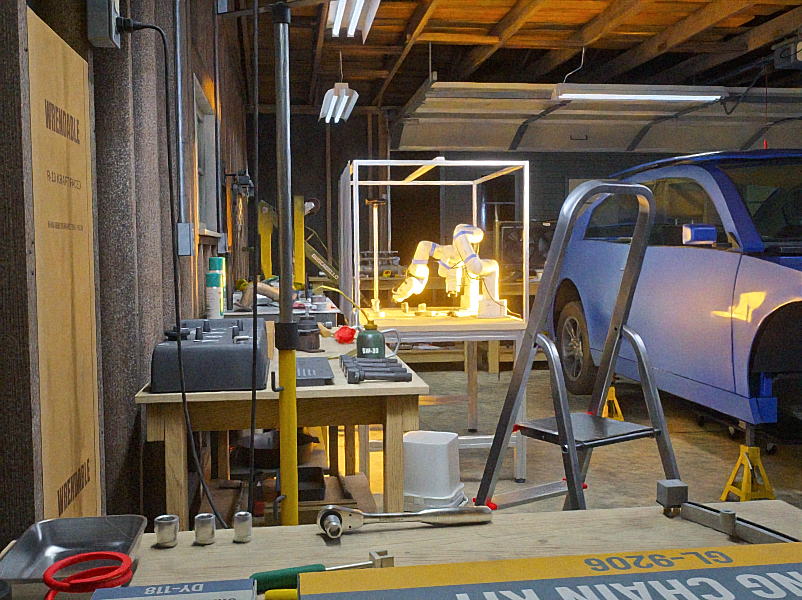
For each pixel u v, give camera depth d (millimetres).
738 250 3588
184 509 1874
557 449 4598
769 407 3469
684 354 3979
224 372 1846
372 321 2291
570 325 5660
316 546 879
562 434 2131
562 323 5771
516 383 2280
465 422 5334
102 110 1917
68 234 1367
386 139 8148
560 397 2140
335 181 8191
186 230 2734
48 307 1244
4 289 1138
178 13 2718
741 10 4932
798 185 5439
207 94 3917
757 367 3424
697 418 5389
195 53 3409
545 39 6142
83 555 601
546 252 7943
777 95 6664
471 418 5039
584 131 8071
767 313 3253
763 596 605
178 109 2733
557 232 2154
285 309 1518
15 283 1140
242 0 6346
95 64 1909
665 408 5732
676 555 685
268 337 2372
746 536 880
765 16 6926
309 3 1480
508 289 7435
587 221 5566
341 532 922
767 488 3522
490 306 4195
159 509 2382
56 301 1288
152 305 2349
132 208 1938
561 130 8016
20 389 1148
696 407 5274
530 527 933
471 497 3728
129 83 1924
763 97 6538
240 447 3531
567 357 5749
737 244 3602
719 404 3726
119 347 1950
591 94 5796
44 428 1210
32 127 1177
